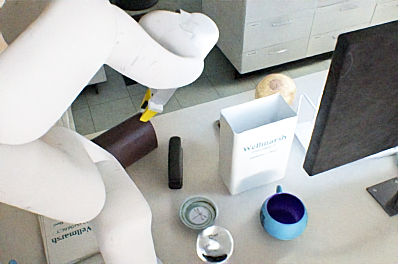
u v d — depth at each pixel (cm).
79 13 37.3
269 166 92.5
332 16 266.6
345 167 100.7
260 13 241.9
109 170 61.4
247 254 83.4
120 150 96.0
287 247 84.3
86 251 83.6
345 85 61.6
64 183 45.9
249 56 262.4
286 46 269.2
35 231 89.0
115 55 52.2
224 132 86.7
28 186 41.9
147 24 63.7
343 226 87.8
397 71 64.4
